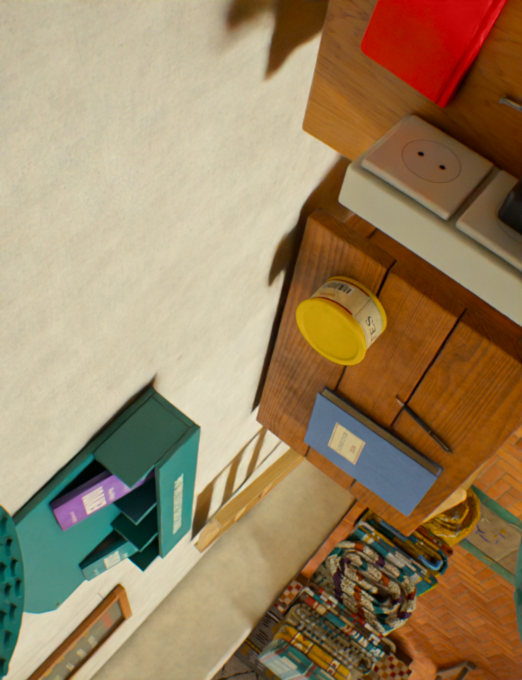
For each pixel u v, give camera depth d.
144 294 0.808
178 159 0.684
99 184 0.600
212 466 1.684
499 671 3.751
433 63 0.542
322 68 0.639
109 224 0.654
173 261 0.818
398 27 0.540
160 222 0.734
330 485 2.701
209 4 0.560
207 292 0.965
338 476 1.568
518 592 0.108
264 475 1.806
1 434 0.723
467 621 3.567
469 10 0.489
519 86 0.521
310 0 0.689
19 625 0.109
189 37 0.569
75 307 0.695
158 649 2.300
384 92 0.612
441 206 0.537
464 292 1.070
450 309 0.995
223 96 0.677
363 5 0.563
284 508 2.630
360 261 1.045
